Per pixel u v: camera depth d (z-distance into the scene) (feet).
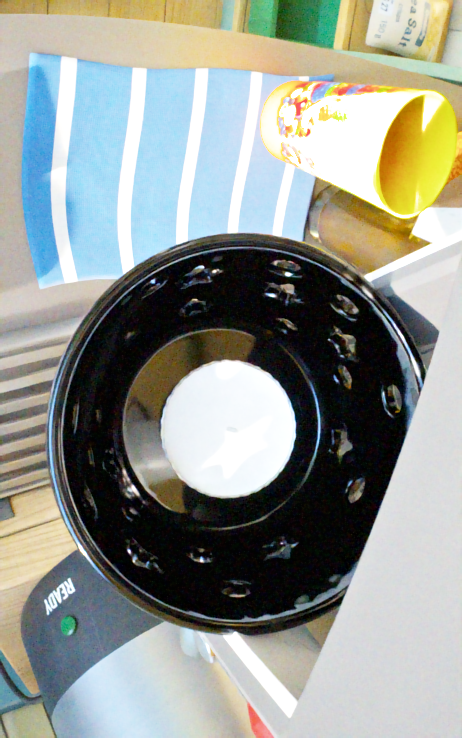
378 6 2.341
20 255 0.954
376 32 2.434
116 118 0.905
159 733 0.751
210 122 1.026
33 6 2.704
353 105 0.851
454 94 1.402
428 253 0.326
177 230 1.138
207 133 1.039
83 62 0.801
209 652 0.738
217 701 0.792
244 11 3.162
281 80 1.055
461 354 0.197
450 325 0.212
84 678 0.861
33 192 0.893
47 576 1.042
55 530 1.153
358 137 0.835
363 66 1.158
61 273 1.028
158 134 0.975
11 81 0.752
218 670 0.844
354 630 0.171
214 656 0.741
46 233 0.957
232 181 1.149
